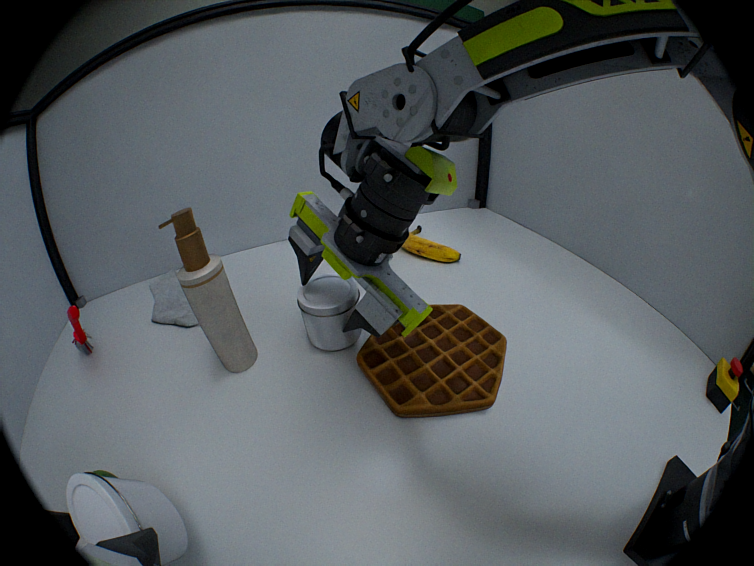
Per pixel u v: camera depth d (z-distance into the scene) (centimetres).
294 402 26.2
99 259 39.6
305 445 21.8
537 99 48.3
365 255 23.0
